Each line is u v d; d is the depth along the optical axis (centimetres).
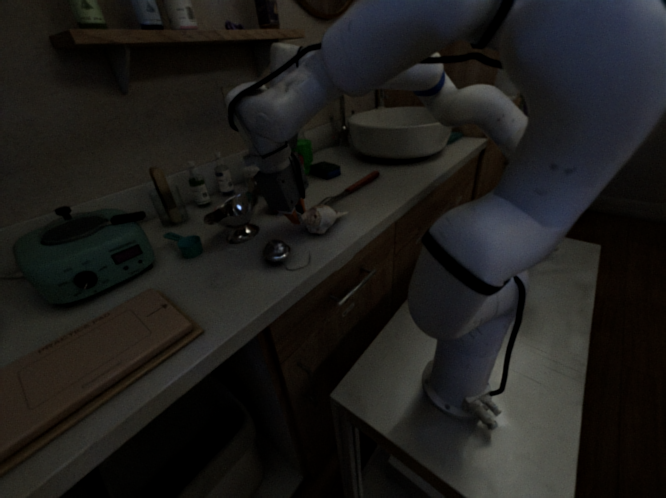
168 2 67.6
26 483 32.4
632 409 117.4
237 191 98.1
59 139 67.2
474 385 49.4
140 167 80.9
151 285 59.4
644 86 19.9
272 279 58.1
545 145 25.9
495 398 55.2
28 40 59.9
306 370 66.7
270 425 90.9
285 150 55.2
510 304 39.3
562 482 44.6
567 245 92.6
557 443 48.7
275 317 54.0
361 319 88.4
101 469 70.6
